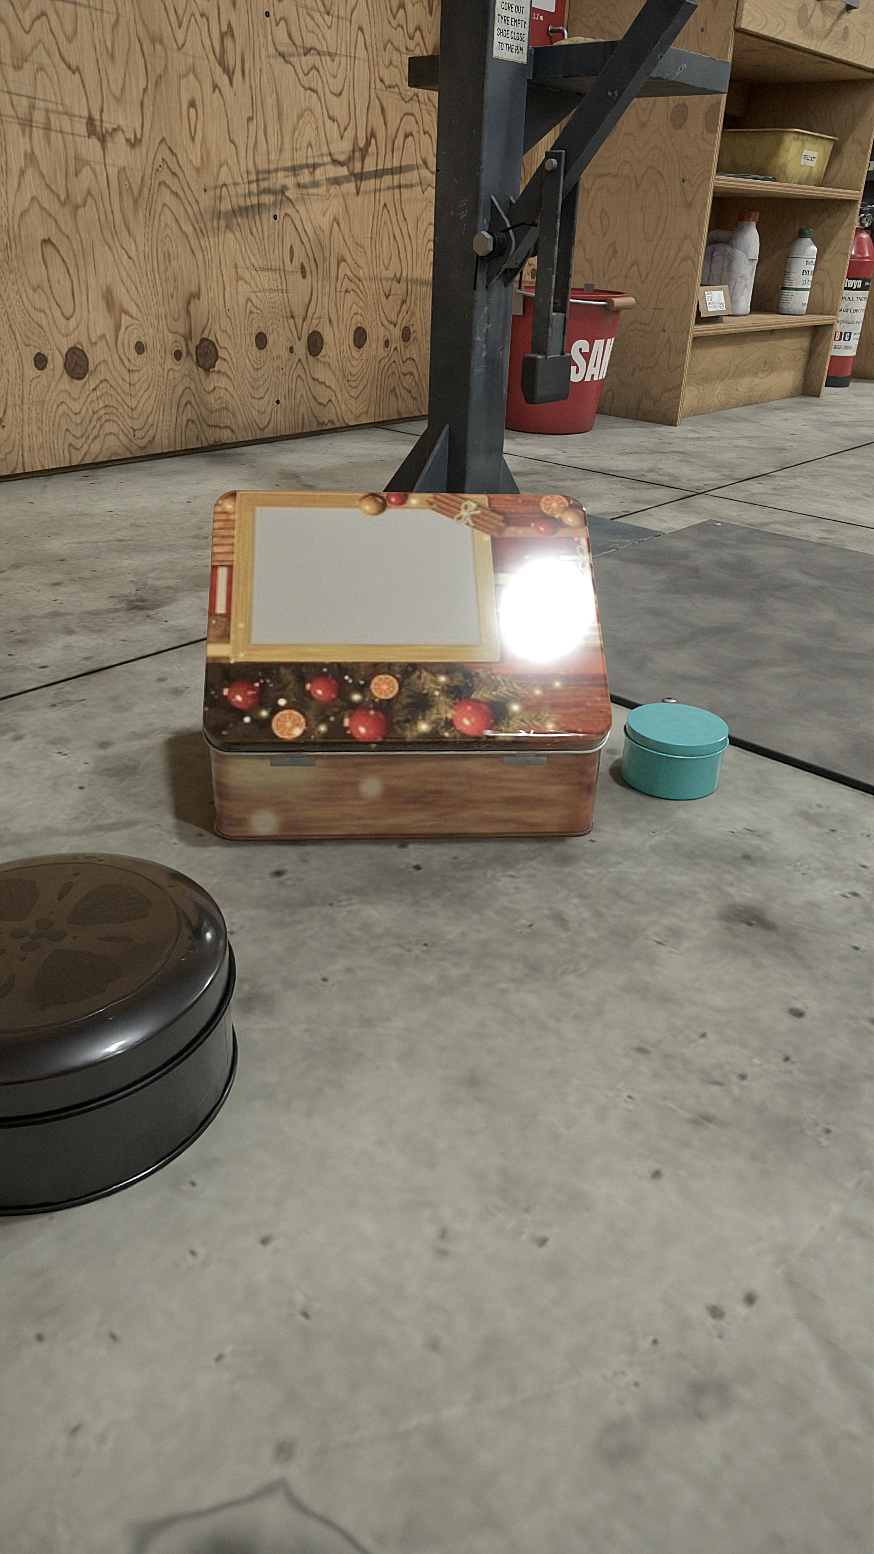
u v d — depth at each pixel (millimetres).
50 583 1197
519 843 732
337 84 1813
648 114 2118
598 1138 498
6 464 1607
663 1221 458
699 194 2102
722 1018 577
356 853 713
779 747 865
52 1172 443
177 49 1587
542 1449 371
